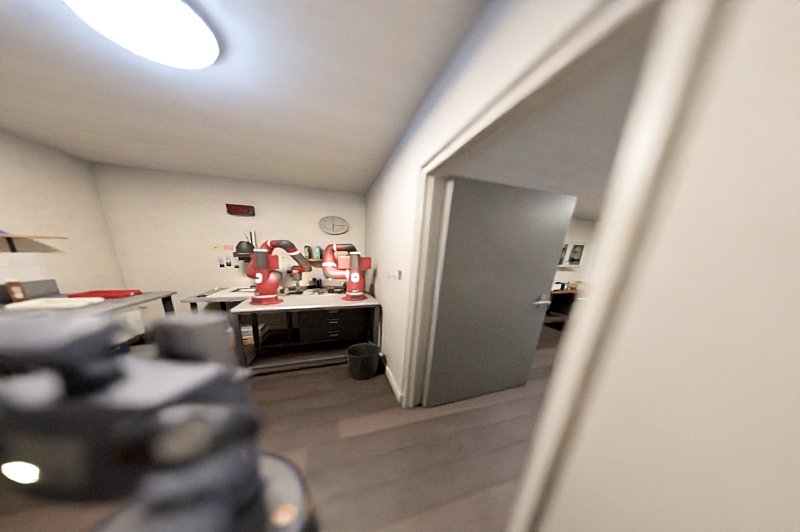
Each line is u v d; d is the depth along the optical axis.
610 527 0.347
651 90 0.292
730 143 0.236
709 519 0.255
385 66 0.778
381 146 1.365
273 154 1.528
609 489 0.348
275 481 0.734
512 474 0.956
